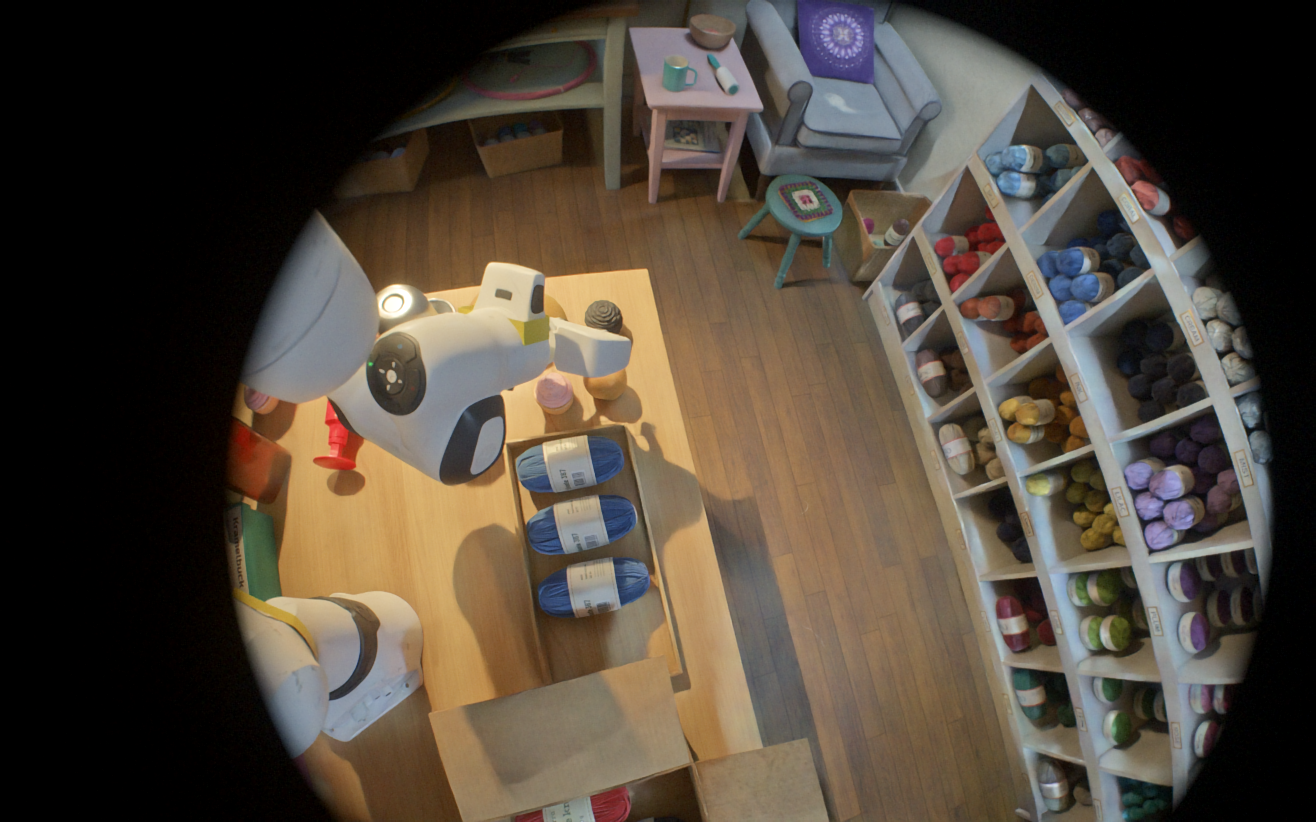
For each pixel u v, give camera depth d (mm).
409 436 398
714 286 1757
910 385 1747
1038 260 1151
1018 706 1570
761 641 1499
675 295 1707
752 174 1942
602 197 1731
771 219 1904
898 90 1613
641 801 627
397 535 628
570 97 1360
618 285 802
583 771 480
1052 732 1511
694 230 1796
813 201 1627
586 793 479
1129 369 1136
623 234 1714
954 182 1317
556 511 622
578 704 483
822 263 1913
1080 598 1286
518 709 466
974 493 1614
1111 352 1188
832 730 1489
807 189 1633
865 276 1903
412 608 612
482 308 458
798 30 1558
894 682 1577
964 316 1468
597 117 1823
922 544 1725
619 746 492
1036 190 1202
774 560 1570
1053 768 1462
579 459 641
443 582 631
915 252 1655
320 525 601
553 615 612
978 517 1701
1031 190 1192
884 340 1876
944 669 1634
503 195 1631
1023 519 1362
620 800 572
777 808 494
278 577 565
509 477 658
